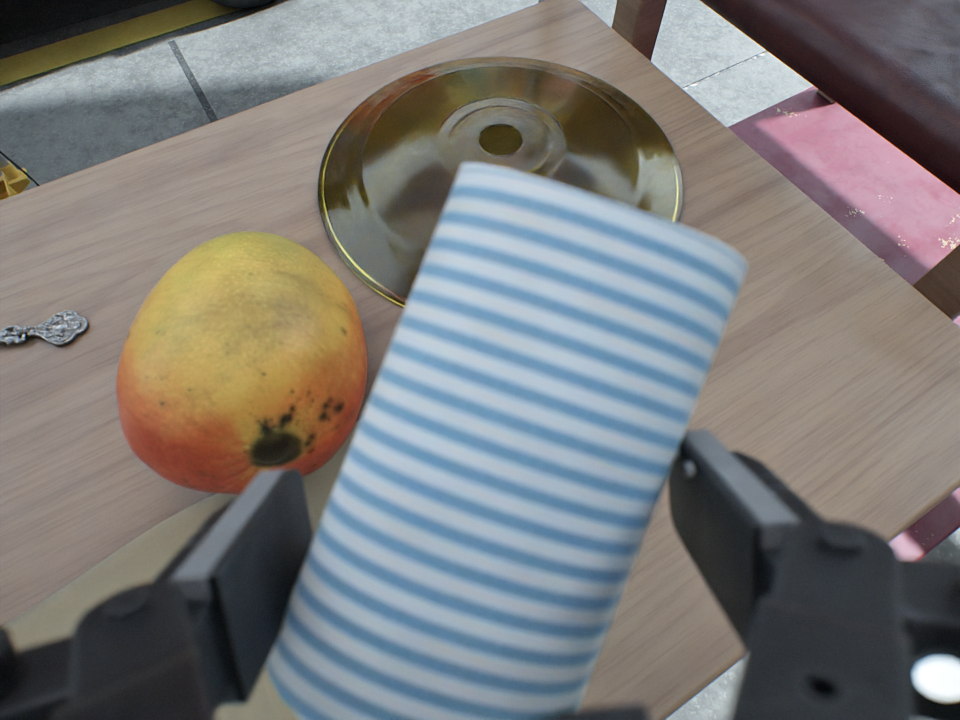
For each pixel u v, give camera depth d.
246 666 0.087
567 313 0.093
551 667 0.093
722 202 0.433
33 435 0.345
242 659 0.086
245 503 0.101
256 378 0.248
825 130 1.145
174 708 0.051
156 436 0.250
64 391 0.359
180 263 0.284
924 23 0.557
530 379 0.093
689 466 0.102
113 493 0.328
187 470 0.257
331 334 0.275
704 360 0.100
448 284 0.098
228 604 0.083
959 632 0.064
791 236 0.418
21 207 0.432
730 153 0.458
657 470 0.099
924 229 1.023
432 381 0.096
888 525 0.319
